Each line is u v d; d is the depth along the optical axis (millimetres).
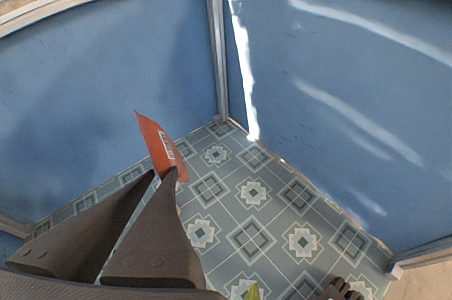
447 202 245
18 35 275
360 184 439
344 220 519
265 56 514
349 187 478
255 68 576
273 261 466
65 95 433
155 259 51
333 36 320
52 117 434
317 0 304
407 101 258
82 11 341
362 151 393
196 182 674
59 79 398
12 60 291
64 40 353
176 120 764
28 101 365
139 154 744
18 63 305
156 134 170
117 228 93
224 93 794
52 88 398
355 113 369
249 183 655
